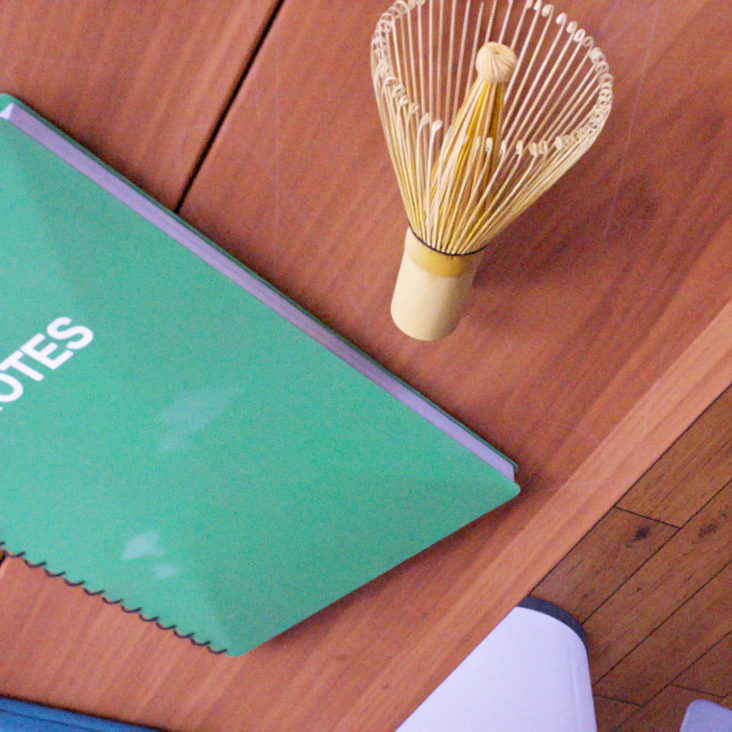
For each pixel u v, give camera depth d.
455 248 0.333
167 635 0.501
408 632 0.518
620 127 0.349
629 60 0.334
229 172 0.346
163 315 0.365
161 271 0.354
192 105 0.330
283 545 0.449
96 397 0.386
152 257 0.350
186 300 0.362
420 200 0.313
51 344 0.369
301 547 0.450
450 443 0.419
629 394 0.428
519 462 0.448
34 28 0.310
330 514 0.439
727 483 1.662
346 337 0.395
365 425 0.408
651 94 0.342
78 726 0.527
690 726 0.161
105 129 0.332
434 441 0.417
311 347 0.381
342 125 0.339
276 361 0.383
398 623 0.512
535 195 0.309
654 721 2.101
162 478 0.416
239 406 0.396
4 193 0.329
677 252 0.384
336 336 0.392
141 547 0.441
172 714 0.544
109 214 0.338
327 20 0.316
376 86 0.291
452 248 0.337
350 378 0.392
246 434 0.405
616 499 0.469
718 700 2.073
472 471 0.430
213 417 0.398
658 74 0.338
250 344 0.377
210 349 0.377
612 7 0.322
